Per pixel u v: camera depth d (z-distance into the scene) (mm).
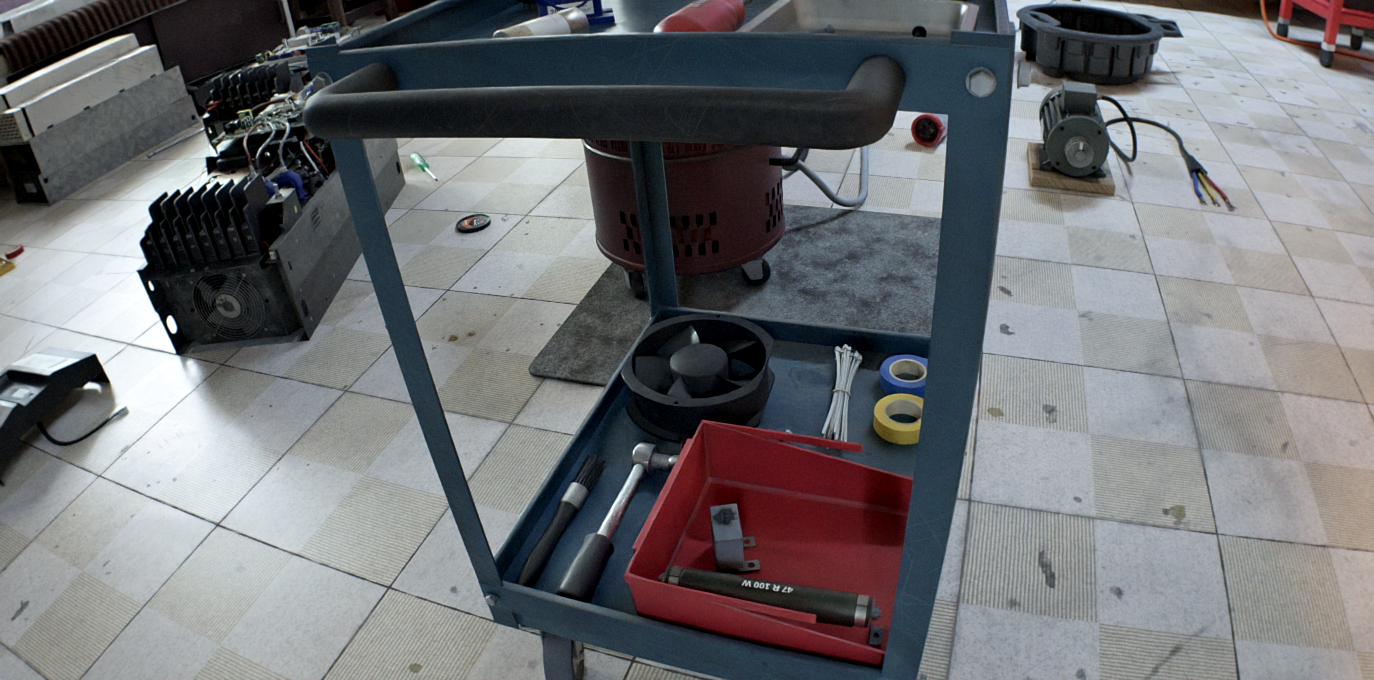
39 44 2392
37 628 845
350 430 1136
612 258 1313
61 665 798
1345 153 1639
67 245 1949
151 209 1262
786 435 728
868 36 318
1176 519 830
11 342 1510
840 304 1262
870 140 282
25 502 1054
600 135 314
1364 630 651
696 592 593
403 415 1154
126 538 979
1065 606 764
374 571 909
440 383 1211
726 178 1182
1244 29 2684
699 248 1259
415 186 1895
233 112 2133
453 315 1372
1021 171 1639
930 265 1334
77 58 2373
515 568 724
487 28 550
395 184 1846
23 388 1187
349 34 2500
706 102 291
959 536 864
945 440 419
